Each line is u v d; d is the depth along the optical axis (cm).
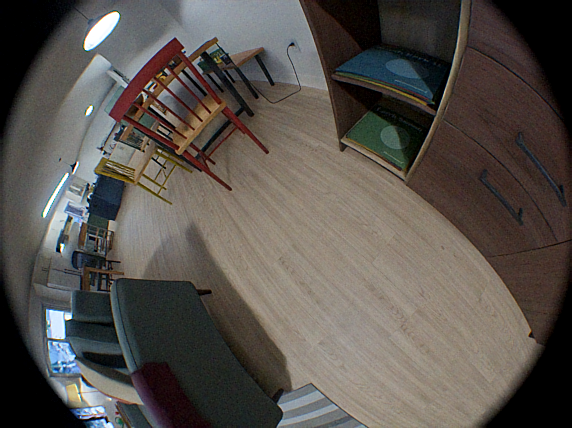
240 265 82.8
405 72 27.3
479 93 9.6
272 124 110.9
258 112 125.0
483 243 28.3
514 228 13.6
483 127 13.2
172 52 31.0
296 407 41.8
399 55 30.2
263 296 72.2
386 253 57.6
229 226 94.5
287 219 80.8
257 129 115.9
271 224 83.5
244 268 81.3
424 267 48.5
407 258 53.1
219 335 56.9
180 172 148.5
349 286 59.4
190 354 37.5
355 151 77.9
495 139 11.8
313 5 19.4
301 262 71.0
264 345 62.6
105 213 252.4
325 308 59.9
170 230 122.9
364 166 73.4
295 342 58.5
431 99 22.5
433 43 22.2
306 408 40.2
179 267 103.3
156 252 125.0
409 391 27.0
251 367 59.6
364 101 62.8
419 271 49.0
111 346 21.7
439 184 36.9
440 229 49.6
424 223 53.8
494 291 25.5
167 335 37.3
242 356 63.7
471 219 30.4
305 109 103.4
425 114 55.0
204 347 45.0
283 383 50.9
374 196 67.1
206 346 46.1
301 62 91.5
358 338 49.5
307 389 45.7
